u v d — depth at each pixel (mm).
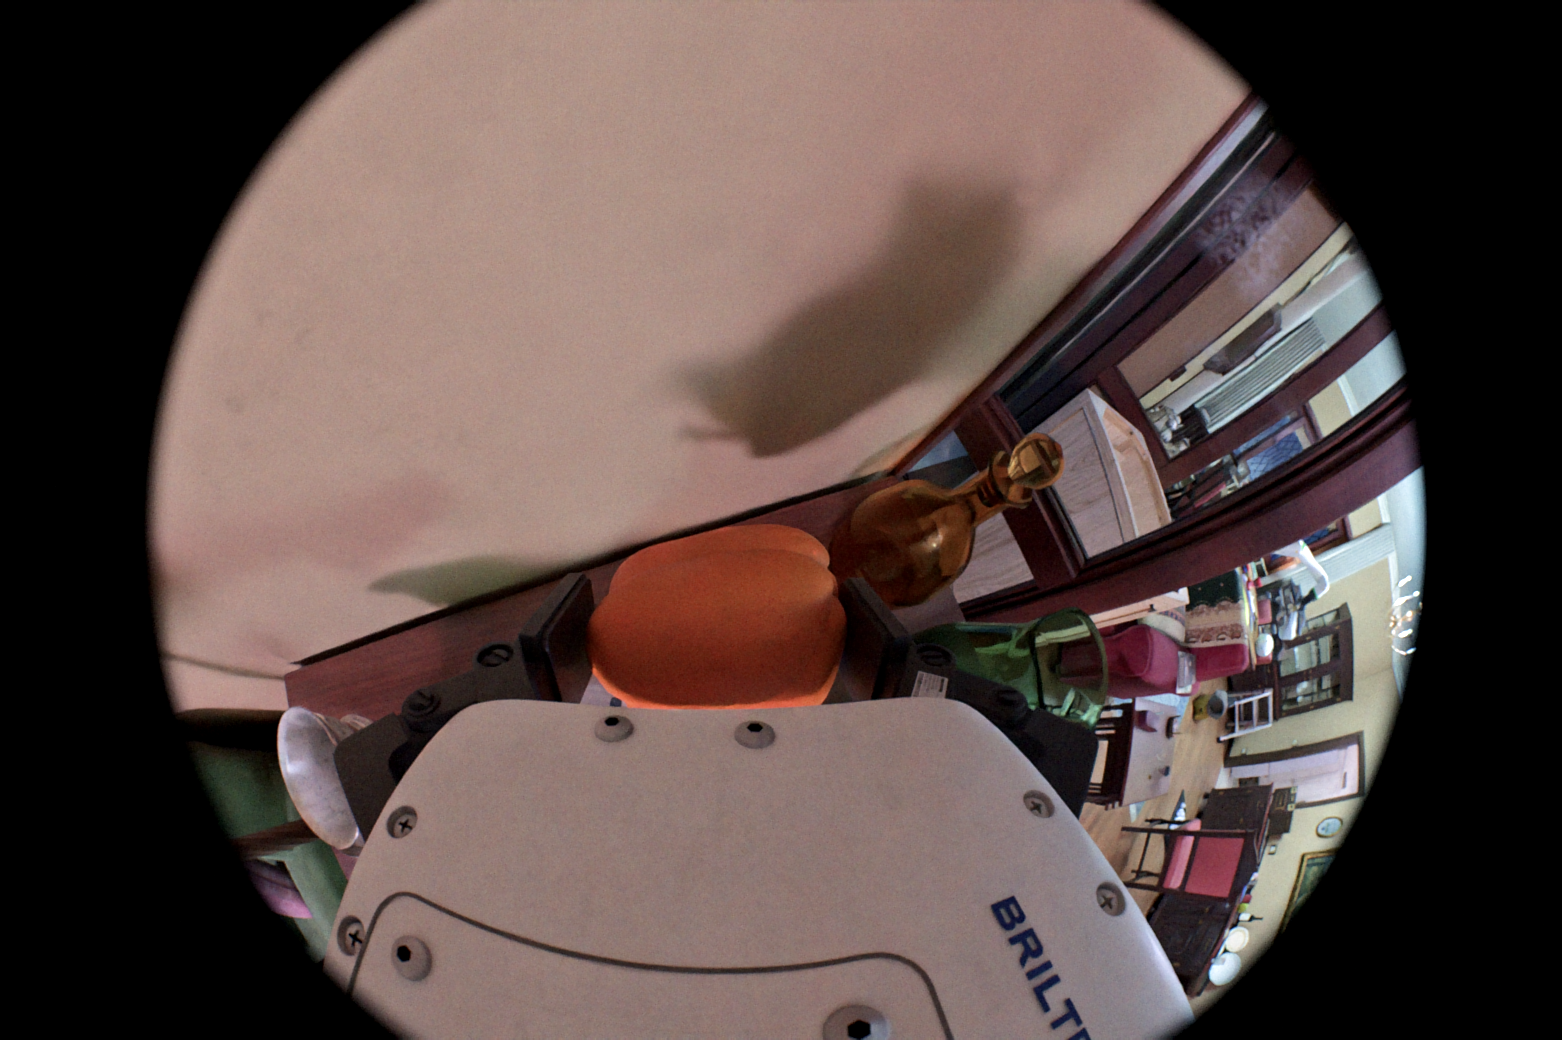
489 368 116
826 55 53
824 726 53
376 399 88
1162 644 994
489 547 239
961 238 149
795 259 138
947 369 292
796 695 102
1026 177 110
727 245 120
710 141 76
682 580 98
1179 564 310
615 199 83
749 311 159
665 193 89
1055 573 505
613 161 70
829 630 107
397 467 123
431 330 85
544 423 163
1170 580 325
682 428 228
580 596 100
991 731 51
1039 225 145
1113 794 766
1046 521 499
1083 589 460
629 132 63
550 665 76
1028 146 91
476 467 161
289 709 78
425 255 61
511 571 295
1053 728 65
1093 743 58
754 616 94
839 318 187
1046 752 59
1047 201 126
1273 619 1368
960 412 383
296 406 57
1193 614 1140
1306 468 131
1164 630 1080
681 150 76
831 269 150
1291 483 153
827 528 435
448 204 52
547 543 282
